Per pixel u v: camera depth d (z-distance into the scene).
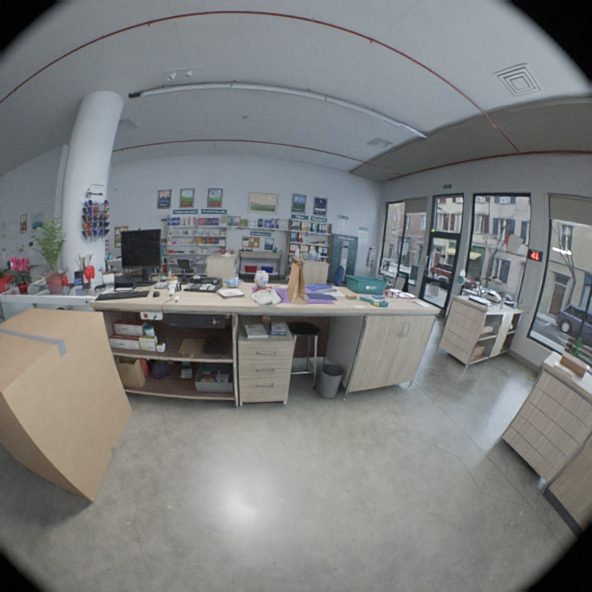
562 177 0.949
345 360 1.930
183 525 0.638
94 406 0.886
